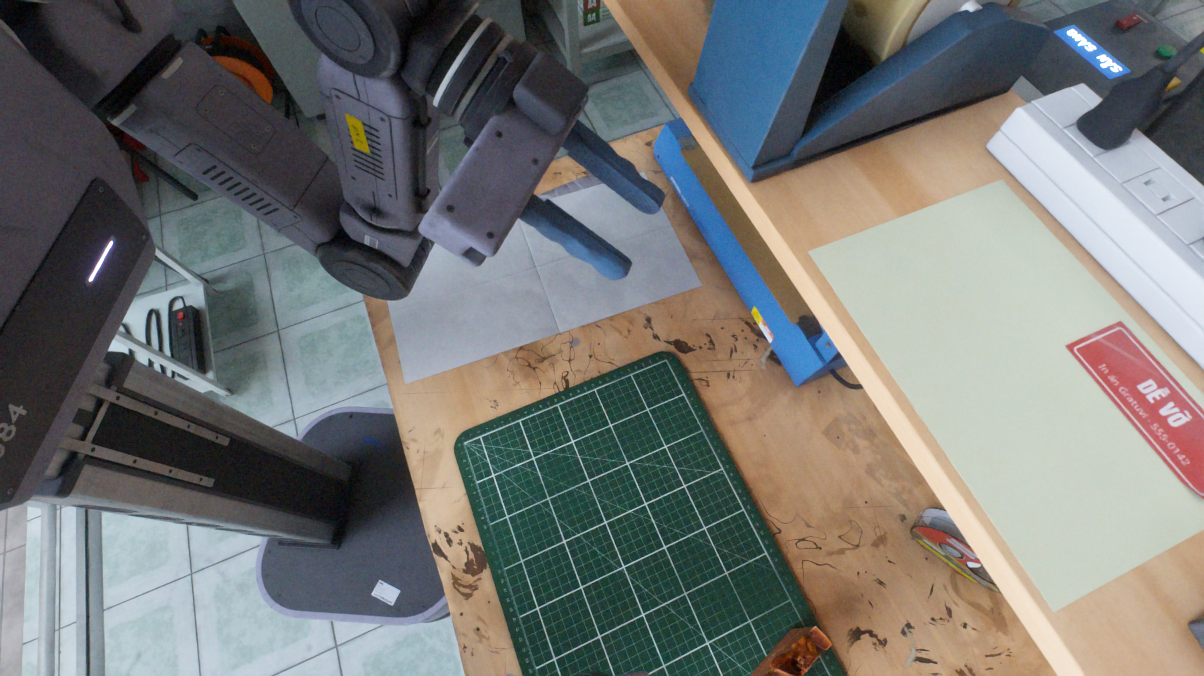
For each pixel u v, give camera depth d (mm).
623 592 590
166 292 1636
